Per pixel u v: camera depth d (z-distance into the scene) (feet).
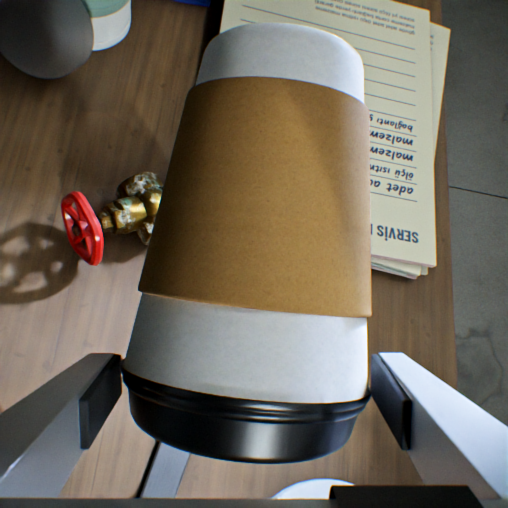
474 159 5.642
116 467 1.270
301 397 0.408
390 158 1.670
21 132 1.503
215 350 0.408
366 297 0.461
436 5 2.057
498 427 0.336
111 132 1.565
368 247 0.473
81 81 1.600
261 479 1.334
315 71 0.446
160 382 0.421
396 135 1.706
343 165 0.444
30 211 1.433
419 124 1.743
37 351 1.318
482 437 0.322
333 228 0.432
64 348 1.335
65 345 1.337
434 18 2.030
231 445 0.407
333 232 0.432
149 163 1.559
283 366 0.407
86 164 1.514
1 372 1.284
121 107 1.601
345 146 0.448
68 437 0.377
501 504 0.164
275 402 0.398
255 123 0.431
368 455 1.413
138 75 1.652
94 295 1.395
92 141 1.542
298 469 1.362
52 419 0.350
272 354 0.406
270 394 0.402
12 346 1.309
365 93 1.736
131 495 1.257
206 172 0.437
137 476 1.274
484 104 5.943
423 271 1.626
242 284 0.410
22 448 0.309
